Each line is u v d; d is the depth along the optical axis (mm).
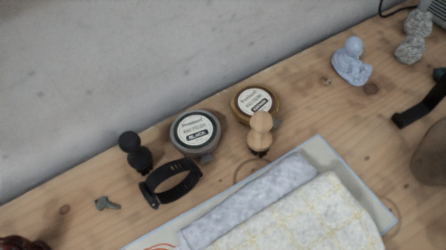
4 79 302
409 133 449
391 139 444
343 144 445
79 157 468
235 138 461
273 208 353
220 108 494
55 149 424
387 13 624
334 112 479
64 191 423
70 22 301
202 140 433
